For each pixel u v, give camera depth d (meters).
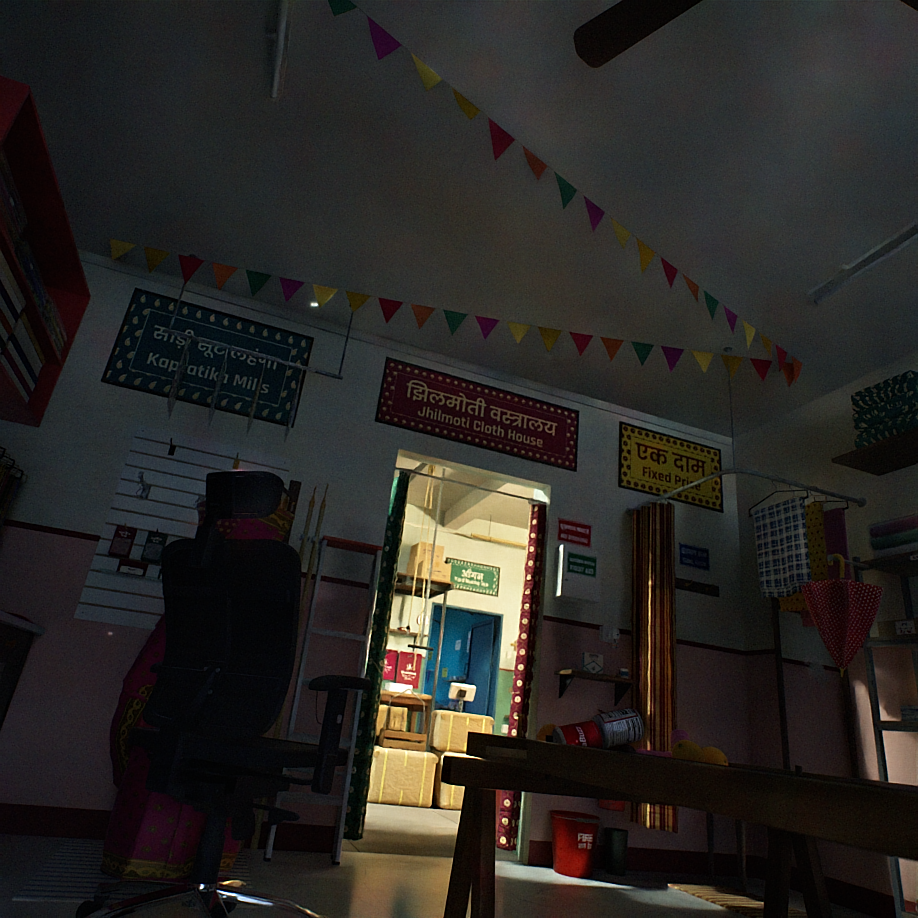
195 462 3.355
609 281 3.283
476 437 3.994
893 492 3.464
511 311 3.612
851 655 2.900
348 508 3.576
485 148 2.614
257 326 3.733
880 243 2.842
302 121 2.592
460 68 2.307
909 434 3.094
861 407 3.394
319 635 3.305
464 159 2.676
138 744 1.775
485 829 1.118
